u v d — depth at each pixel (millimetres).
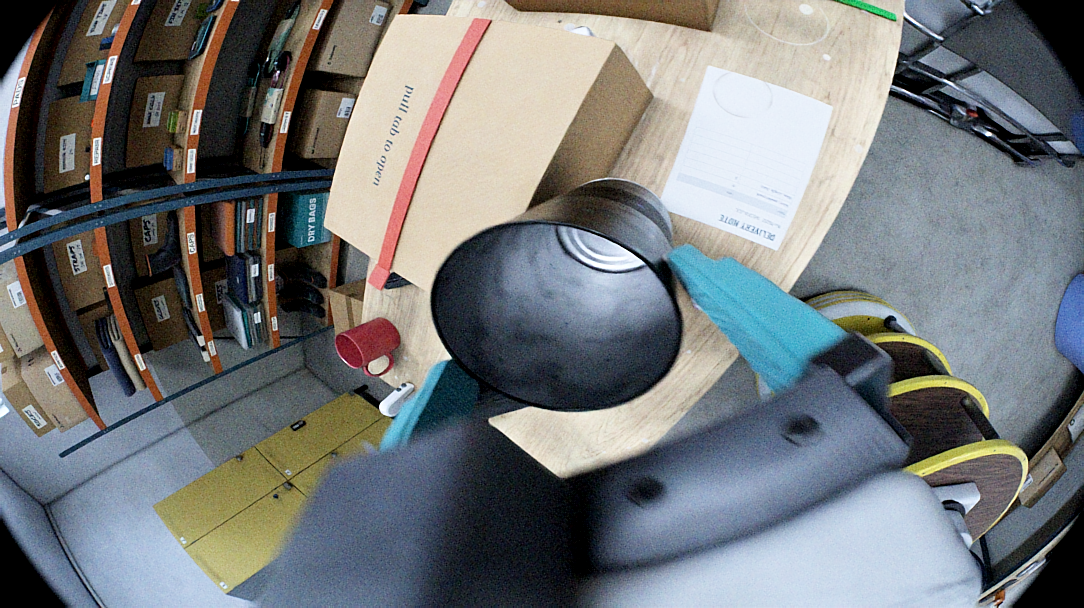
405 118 292
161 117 708
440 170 298
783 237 348
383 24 1092
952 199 636
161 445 1376
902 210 759
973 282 667
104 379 958
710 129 338
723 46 287
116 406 1048
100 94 311
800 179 315
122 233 895
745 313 77
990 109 275
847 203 851
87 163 495
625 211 166
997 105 247
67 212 407
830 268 949
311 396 2399
